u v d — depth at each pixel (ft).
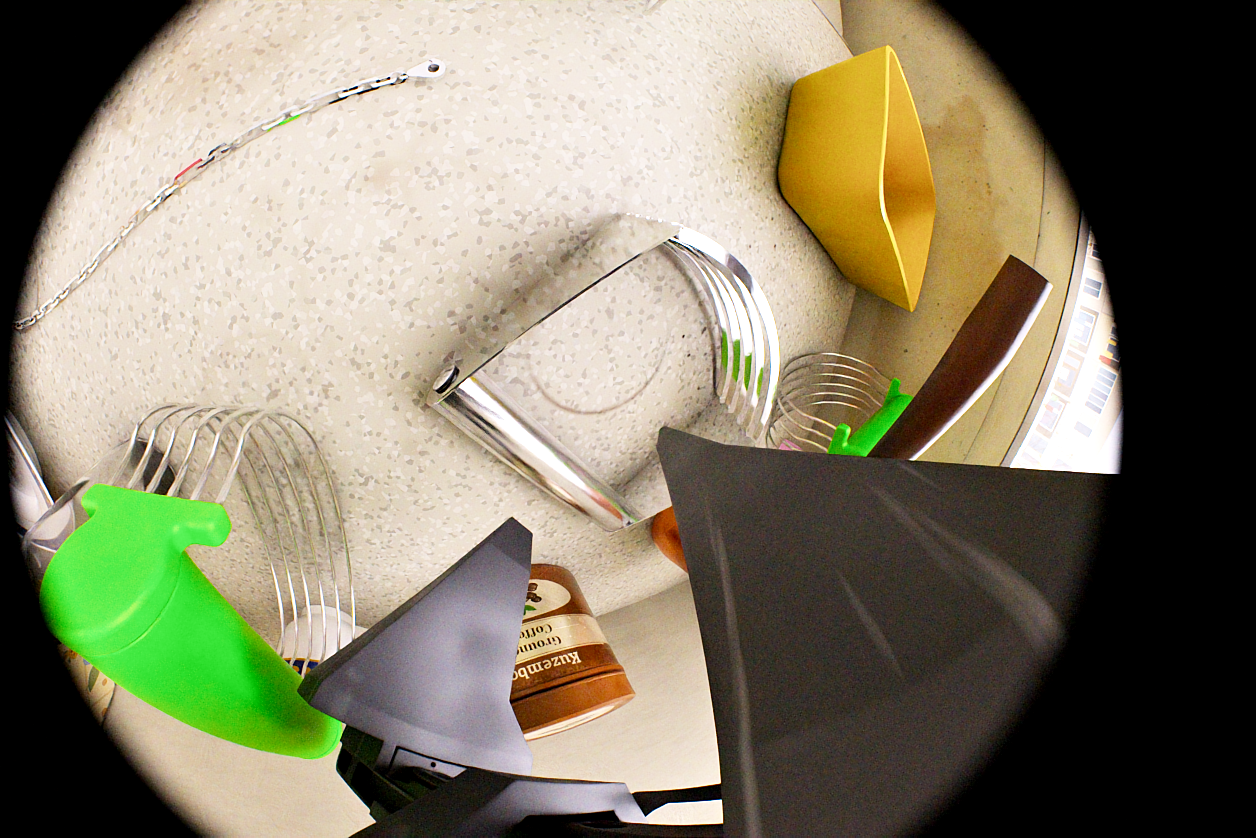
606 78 0.220
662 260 0.360
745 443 0.431
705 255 0.269
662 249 0.352
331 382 0.283
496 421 0.313
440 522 0.425
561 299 0.242
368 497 0.362
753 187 0.346
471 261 0.287
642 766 0.403
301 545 0.350
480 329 0.325
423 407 0.340
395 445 0.347
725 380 0.487
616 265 0.222
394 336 0.292
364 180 0.205
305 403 0.279
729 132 0.290
